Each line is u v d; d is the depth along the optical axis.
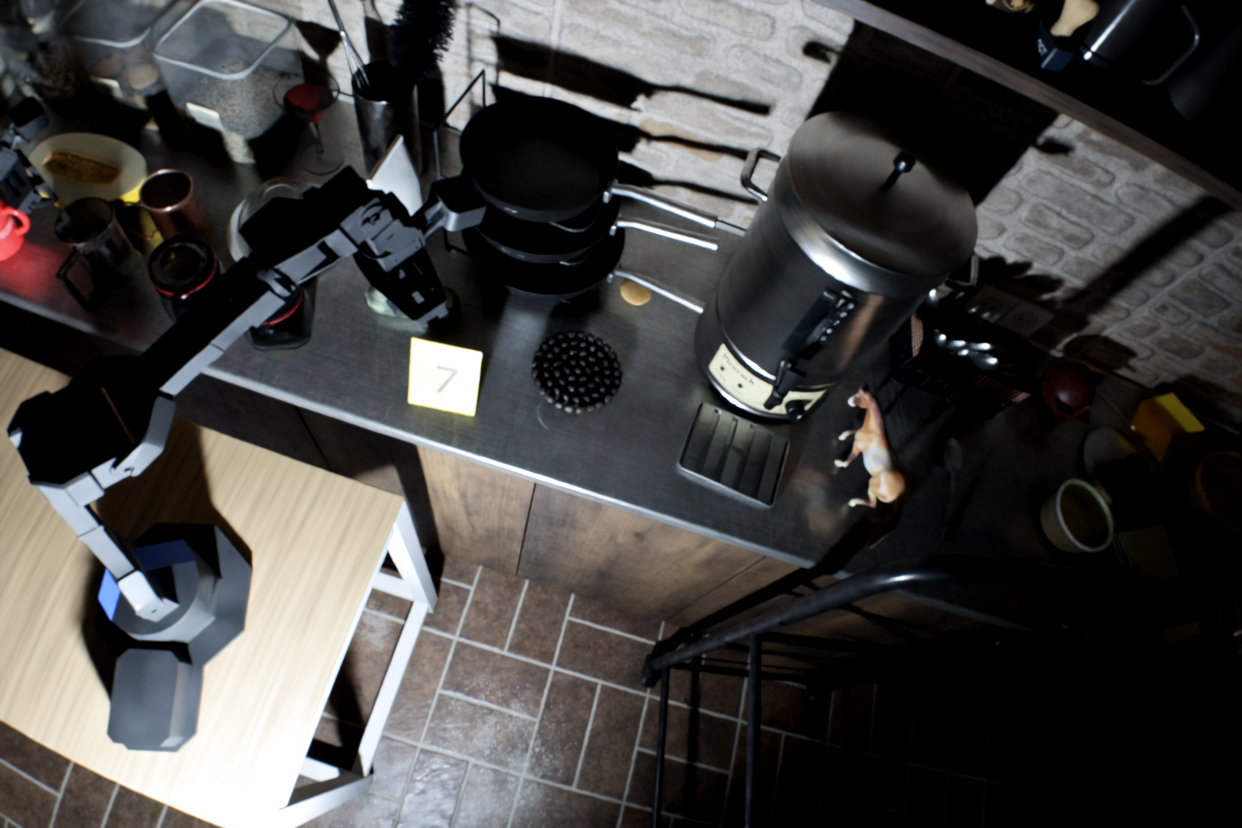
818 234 0.770
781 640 1.139
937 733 1.857
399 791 1.515
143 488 0.889
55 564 0.817
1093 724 1.573
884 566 0.715
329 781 1.162
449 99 1.185
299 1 1.060
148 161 1.070
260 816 0.758
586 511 1.128
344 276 1.058
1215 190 0.620
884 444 0.996
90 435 0.505
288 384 0.961
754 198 1.215
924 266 0.765
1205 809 1.177
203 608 0.799
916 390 1.216
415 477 1.195
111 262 0.913
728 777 1.691
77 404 0.513
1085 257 1.130
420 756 1.559
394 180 0.960
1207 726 1.256
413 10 0.919
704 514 1.018
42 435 0.486
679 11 0.946
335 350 1.001
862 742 1.802
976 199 1.088
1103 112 0.595
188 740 0.766
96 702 0.762
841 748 1.783
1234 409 1.344
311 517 0.929
